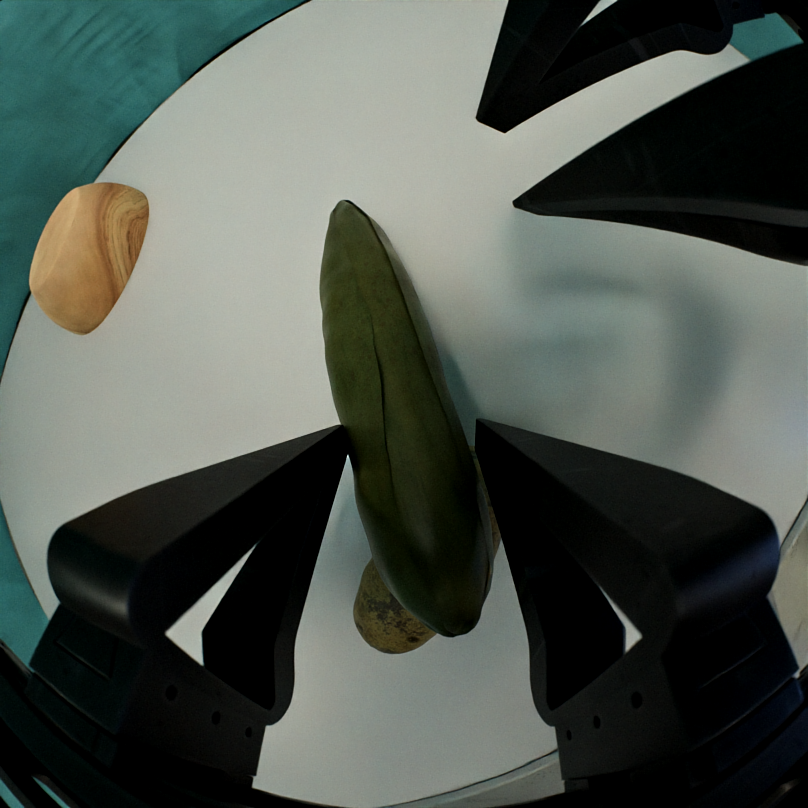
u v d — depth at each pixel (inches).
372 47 6.99
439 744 5.67
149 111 8.73
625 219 2.05
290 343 6.69
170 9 4.63
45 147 5.59
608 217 2.15
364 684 6.09
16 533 9.71
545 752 5.15
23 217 7.12
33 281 5.95
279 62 7.62
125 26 3.84
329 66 7.18
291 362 6.67
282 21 8.07
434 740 5.70
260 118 7.41
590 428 5.66
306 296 6.69
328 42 7.34
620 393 5.58
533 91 2.02
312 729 6.23
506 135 6.15
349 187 6.69
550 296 5.89
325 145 6.90
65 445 8.24
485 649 5.72
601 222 5.74
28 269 9.20
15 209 6.41
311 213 6.81
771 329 4.80
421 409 3.49
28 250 8.48
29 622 7.70
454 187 6.29
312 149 6.95
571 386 5.76
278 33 7.95
